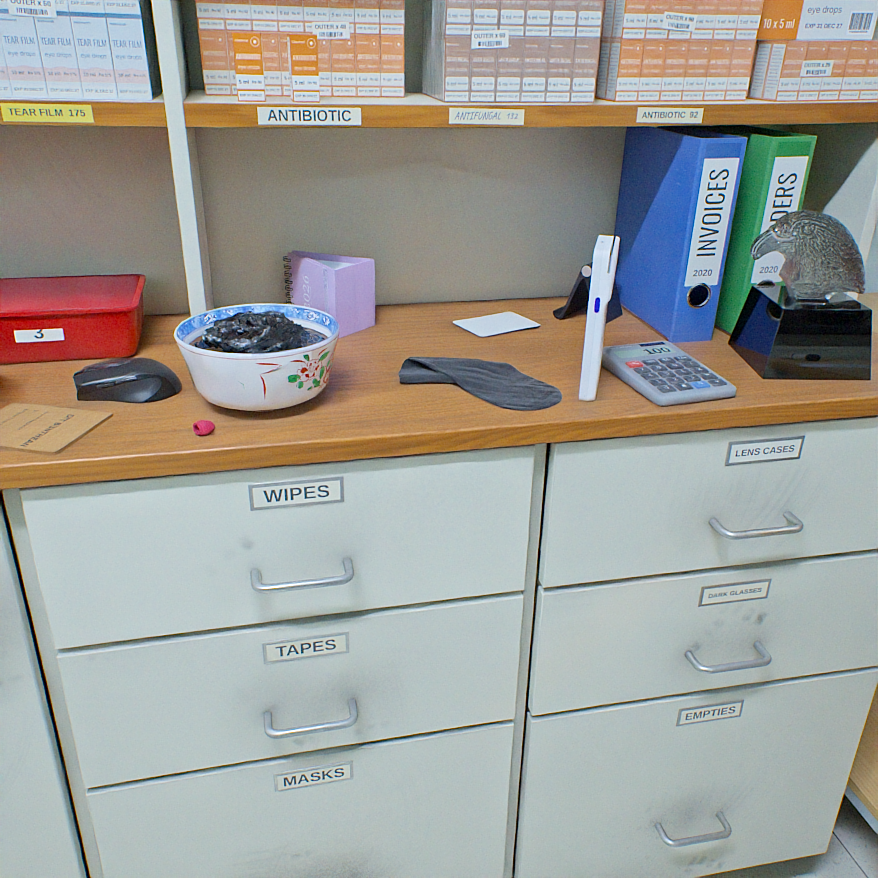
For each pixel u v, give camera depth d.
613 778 1.125
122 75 0.857
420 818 1.076
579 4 0.928
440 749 1.031
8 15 0.818
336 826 1.048
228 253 1.135
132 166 1.064
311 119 0.899
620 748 1.103
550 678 1.021
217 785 0.976
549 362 1.008
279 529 0.847
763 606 1.048
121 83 0.860
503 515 0.901
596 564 0.959
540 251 1.232
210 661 0.898
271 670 0.922
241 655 0.904
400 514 0.871
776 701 1.130
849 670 1.147
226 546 0.842
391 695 0.976
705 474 0.938
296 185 1.116
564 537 0.932
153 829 0.982
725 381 0.926
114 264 1.109
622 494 0.924
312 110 0.895
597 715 1.067
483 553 0.917
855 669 1.149
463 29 0.917
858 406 0.930
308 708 0.957
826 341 0.956
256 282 1.160
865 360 0.964
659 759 1.129
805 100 1.031
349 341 1.063
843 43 1.011
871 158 1.085
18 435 0.792
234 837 1.017
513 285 1.246
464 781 1.065
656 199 1.090
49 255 1.087
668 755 1.130
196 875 1.030
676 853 1.225
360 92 0.993
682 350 1.055
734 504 0.966
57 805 0.935
